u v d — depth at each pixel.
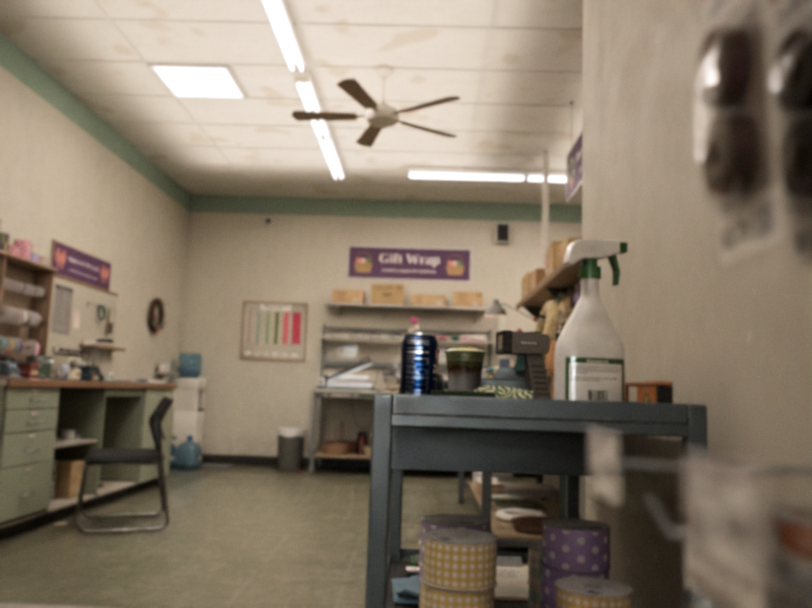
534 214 8.753
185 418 8.122
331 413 8.510
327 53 5.021
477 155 7.066
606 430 0.995
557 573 1.168
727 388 1.029
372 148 6.967
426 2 4.319
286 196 8.833
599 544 1.168
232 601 3.074
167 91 5.768
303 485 6.779
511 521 4.161
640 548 1.405
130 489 5.932
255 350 8.607
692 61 1.206
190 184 8.440
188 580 3.378
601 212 1.801
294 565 3.730
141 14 4.572
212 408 8.543
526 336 1.559
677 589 1.200
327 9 4.437
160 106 6.085
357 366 7.856
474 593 1.029
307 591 3.263
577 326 1.074
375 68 5.216
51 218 5.596
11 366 4.432
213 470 7.719
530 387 1.570
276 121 6.342
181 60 5.204
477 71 5.211
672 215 1.281
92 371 5.831
